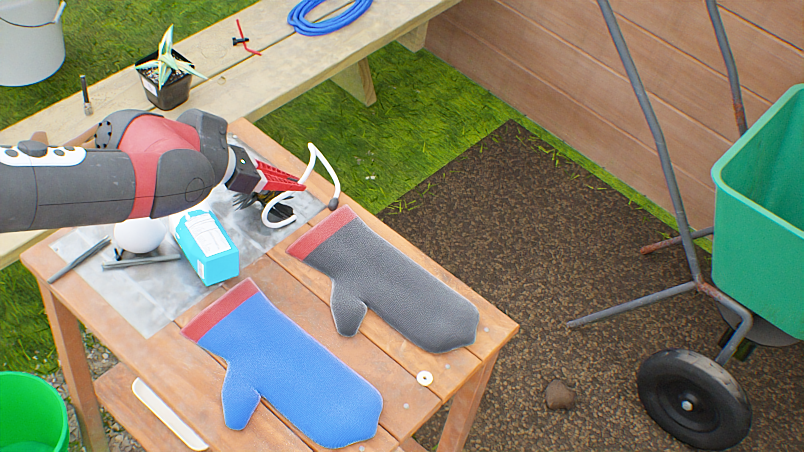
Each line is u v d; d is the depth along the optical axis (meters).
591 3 2.330
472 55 2.733
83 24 2.818
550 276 2.318
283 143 2.551
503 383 2.105
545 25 2.474
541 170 2.561
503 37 2.606
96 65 2.698
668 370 1.931
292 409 1.262
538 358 2.156
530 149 2.612
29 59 2.558
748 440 2.058
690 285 1.910
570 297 2.280
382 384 1.311
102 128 1.192
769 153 1.875
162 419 1.695
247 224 1.483
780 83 2.069
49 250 1.419
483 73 2.737
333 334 1.359
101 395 1.741
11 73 2.574
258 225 1.483
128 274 1.401
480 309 1.409
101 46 2.758
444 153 2.575
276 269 1.429
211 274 1.363
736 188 1.801
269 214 1.500
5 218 0.959
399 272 1.430
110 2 2.898
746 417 1.871
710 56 2.162
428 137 2.612
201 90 2.009
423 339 1.350
